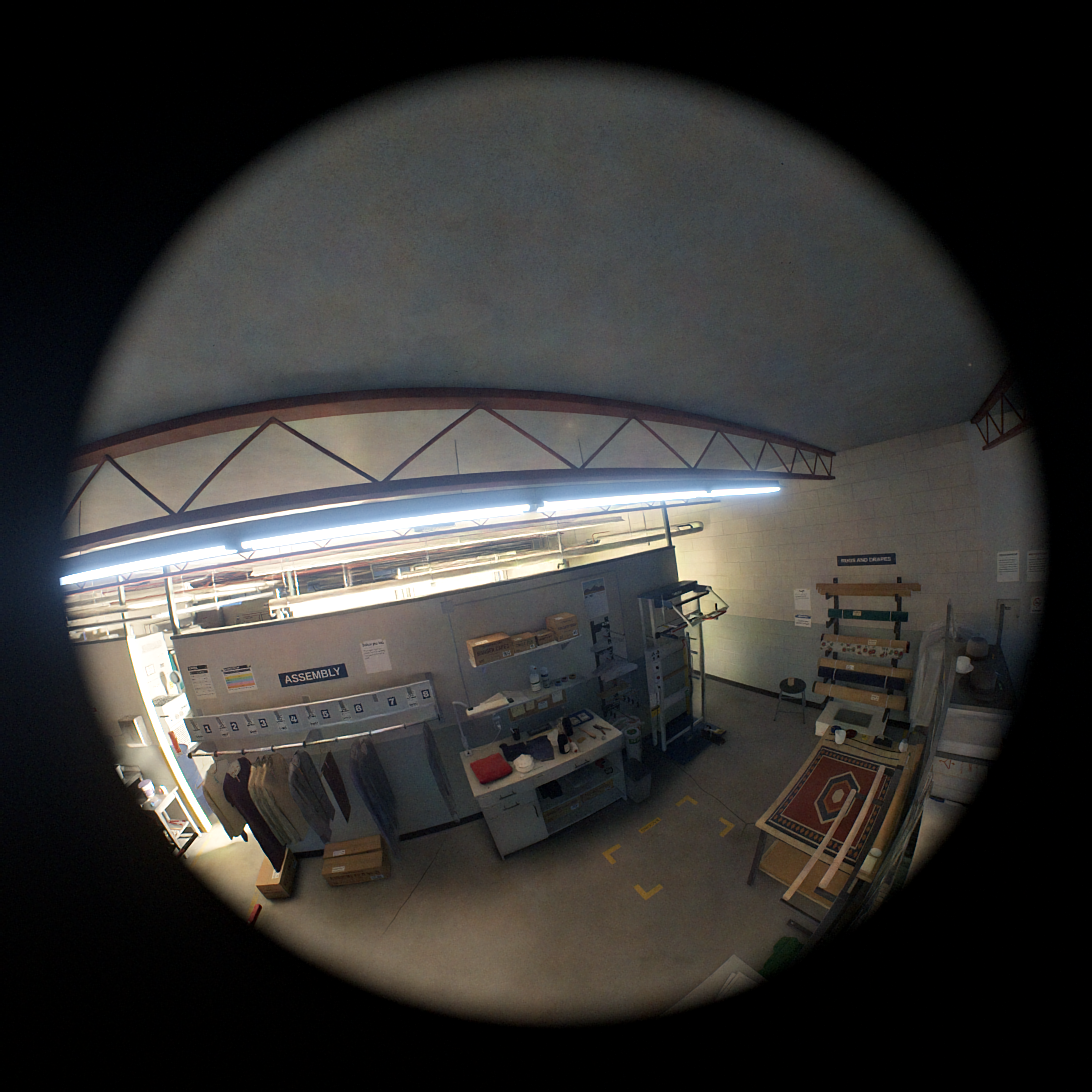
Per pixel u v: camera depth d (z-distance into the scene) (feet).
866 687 7.366
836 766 4.235
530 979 2.425
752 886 3.637
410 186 0.701
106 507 1.761
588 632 9.843
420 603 7.644
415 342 1.810
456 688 7.832
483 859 5.874
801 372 2.741
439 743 7.411
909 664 6.015
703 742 9.621
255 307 0.966
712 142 0.554
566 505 4.399
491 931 3.608
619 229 1.111
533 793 6.413
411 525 3.678
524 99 0.415
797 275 1.296
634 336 2.162
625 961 2.674
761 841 3.708
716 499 13.168
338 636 6.589
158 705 7.632
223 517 1.667
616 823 6.849
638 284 1.555
